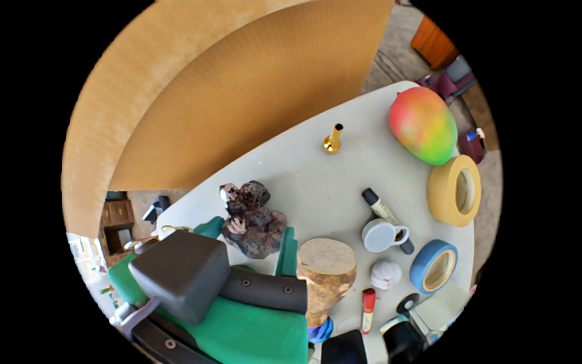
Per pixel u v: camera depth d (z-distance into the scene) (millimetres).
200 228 119
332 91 256
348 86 255
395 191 175
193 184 397
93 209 62
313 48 134
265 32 95
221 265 51
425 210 159
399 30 687
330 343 165
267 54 126
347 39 125
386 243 150
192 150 240
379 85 810
